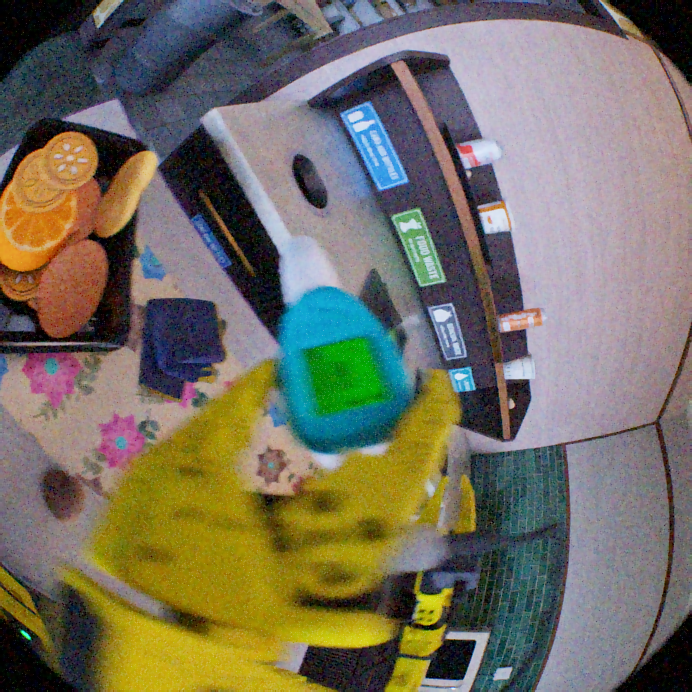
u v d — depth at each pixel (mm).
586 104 471
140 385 293
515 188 796
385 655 734
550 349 1174
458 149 571
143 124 996
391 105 712
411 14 450
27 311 175
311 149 601
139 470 59
